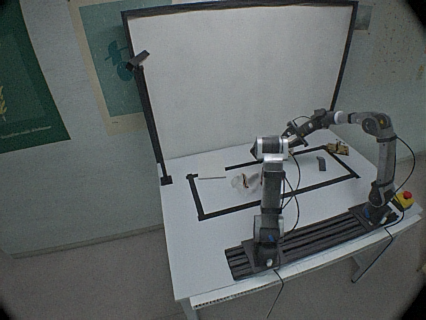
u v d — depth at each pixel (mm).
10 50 866
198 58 1019
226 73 1098
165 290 1464
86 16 887
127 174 1444
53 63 959
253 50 1057
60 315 1322
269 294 1398
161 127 1181
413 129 2001
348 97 1531
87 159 1304
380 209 784
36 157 1206
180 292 726
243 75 1126
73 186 1390
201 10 902
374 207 801
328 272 1469
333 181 1083
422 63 1518
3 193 1278
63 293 1448
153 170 1478
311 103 1338
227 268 784
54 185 1348
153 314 1341
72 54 961
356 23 1203
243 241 826
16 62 904
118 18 927
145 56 810
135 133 1285
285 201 1008
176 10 880
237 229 910
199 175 1167
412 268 1376
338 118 877
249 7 936
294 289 1406
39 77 973
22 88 977
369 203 822
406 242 1554
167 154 1295
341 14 1041
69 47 941
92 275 1560
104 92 1103
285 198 1022
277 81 1193
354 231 826
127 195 1551
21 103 1014
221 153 1306
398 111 1773
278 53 1099
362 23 1211
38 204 1400
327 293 1358
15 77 938
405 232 1625
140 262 1636
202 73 1067
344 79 1429
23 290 1444
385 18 1219
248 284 736
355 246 804
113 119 1199
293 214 948
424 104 1824
